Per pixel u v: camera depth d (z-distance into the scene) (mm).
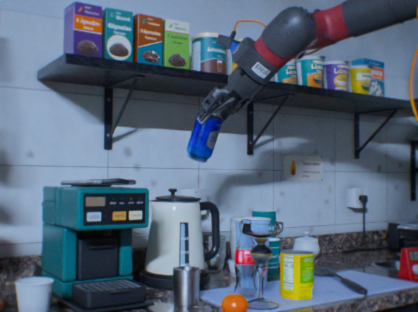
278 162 1811
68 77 1327
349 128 2011
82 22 1274
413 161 2213
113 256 1152
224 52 1492
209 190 1652
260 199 1763
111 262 1149
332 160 1955
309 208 1884
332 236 1914
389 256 1828
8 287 1268
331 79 1705
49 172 1378
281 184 1815
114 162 1479
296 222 1848
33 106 1359
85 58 1190
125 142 1500
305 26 1091
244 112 1736
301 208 1863
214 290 1245
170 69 1311
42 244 1224
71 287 1096
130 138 1508
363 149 2052
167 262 1284
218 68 1470
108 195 1057
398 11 1107
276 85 1500
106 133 1462
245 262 1156
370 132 2078
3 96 1319
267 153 1785
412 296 1254
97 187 1102
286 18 1095
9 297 1162
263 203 1769
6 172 1317
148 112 1542
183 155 1604
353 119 2025
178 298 1110
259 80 1169
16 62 1338
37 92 1366
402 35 2210
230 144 1701
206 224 1642
